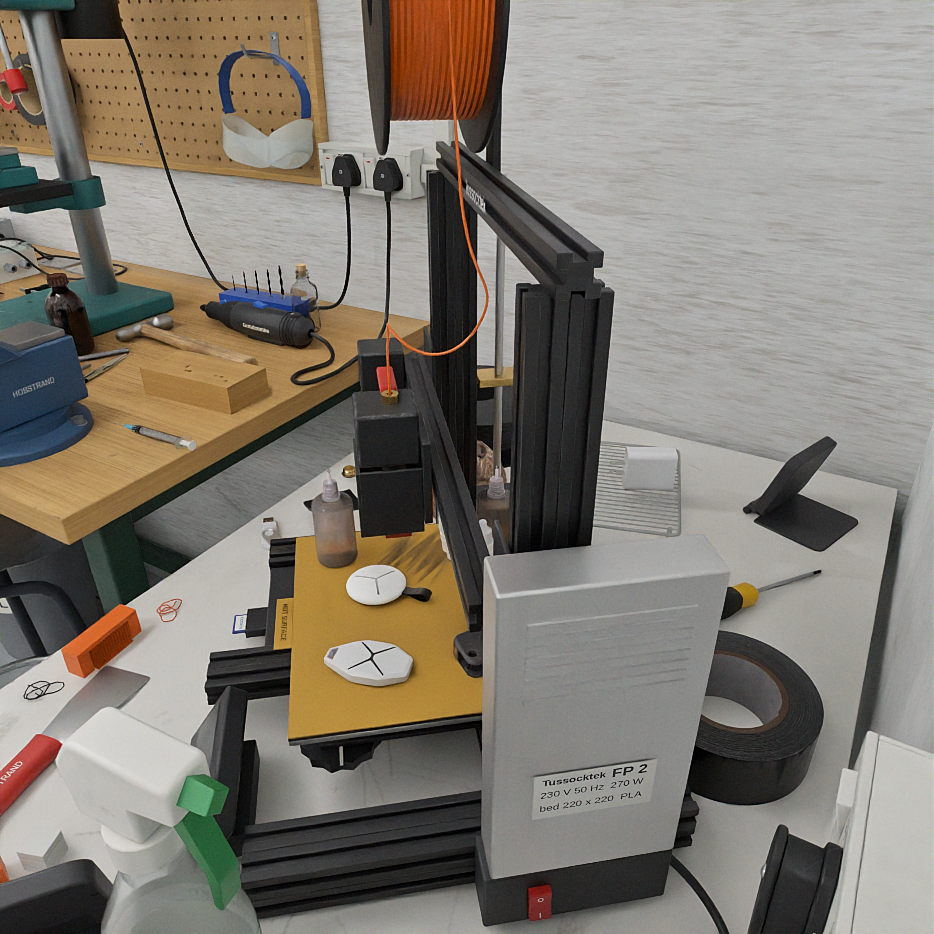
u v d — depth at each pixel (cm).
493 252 111.6
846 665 68.9
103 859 52.9
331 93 113.9
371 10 48.4
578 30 92.8
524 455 36.5
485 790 44.0
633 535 86.7
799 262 91.4
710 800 56.8
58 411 86.3
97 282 121.9
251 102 120.1
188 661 69.5
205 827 31.4
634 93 92.6
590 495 38.3
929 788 28.4
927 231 83.5
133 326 112.9
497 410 73.5
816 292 91.9
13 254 140.0
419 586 64.6
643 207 97.9
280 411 94.6
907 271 86.1
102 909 46.6
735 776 55.0
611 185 98.8
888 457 95.8
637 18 89.0
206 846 31.4
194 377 92.4
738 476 98.1
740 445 105.1
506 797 41.7
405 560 67.8
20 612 142.4
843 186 85.7
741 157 89.7
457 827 50.0
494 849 43.8
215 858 31.7
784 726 56.7
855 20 78.9
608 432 109.0
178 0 118.8
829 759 60.0
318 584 64.9
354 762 53.7
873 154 83.0
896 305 88.1
